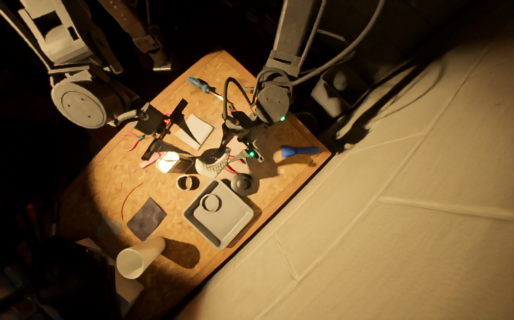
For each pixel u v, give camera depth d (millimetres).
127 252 357
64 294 358
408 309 91
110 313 358
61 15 123
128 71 1437
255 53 1462
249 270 328
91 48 149
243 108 488
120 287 392
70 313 355
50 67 131
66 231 452
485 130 135
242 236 459
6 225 1304
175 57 1442
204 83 493
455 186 125
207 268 451
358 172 302
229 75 496
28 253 443
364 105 759
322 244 222
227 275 397
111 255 449
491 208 92
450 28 535
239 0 1312
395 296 104
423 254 110
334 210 268
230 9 1371
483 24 325
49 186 1342
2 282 396
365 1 831
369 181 250
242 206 463
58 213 456
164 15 1417
